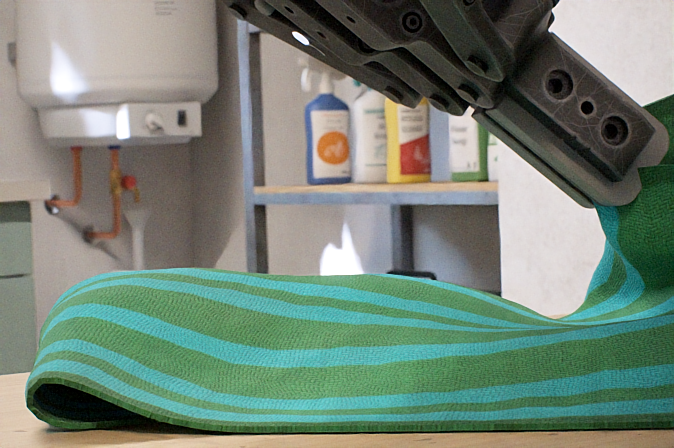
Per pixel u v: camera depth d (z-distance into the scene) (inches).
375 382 12.86
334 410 12.32
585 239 97.23
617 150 14.94
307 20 15.23
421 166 128.08
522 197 101.11
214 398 12.57
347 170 136.84
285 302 14.48
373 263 150.90
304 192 131.43
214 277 14.86
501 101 14.97
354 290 14.91
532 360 12.73
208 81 153.97
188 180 173.24
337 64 16.53
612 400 11.84
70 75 148.92
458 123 124.39
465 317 14.65
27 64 151.98
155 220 171.05
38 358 12.64
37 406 12.02
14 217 136.79
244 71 136.75
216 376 13.03
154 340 13.32
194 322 13.83
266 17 16.63
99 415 12.47
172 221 172.20
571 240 98.11
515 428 11.44
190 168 173.31
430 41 14.46
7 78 161.43
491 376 12.62
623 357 12.46
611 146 14.93
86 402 13.16
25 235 137.37
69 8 148.64
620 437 11.08
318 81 155.77
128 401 11.83
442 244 143.51
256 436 11.67
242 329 13.91
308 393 12.81
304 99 157.59
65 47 148.96
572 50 15.16
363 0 14.27
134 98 149.66
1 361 136.27
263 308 14.31
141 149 170.01
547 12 14.17
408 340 13.59
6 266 136.43
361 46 15.16
